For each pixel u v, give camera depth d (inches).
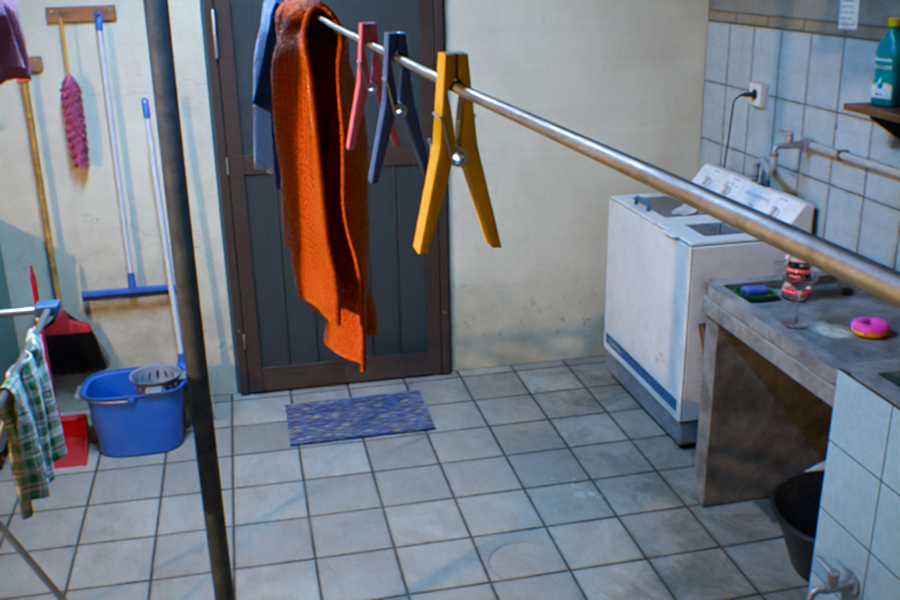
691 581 112.31
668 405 143.04
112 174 148.15
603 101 161.61
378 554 118.71
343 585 112.79
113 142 144.22
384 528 124.16
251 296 157.78
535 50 156.28
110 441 141.84
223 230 154.46
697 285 133.30
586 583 112.37
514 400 159.85
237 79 146.58
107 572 115.67
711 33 160.17
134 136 147.05
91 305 154.01
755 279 120.22
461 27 152.50
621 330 159.14
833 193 130.56
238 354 160.53
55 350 151.83
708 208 6.22
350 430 149.87
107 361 157.57
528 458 141.08
